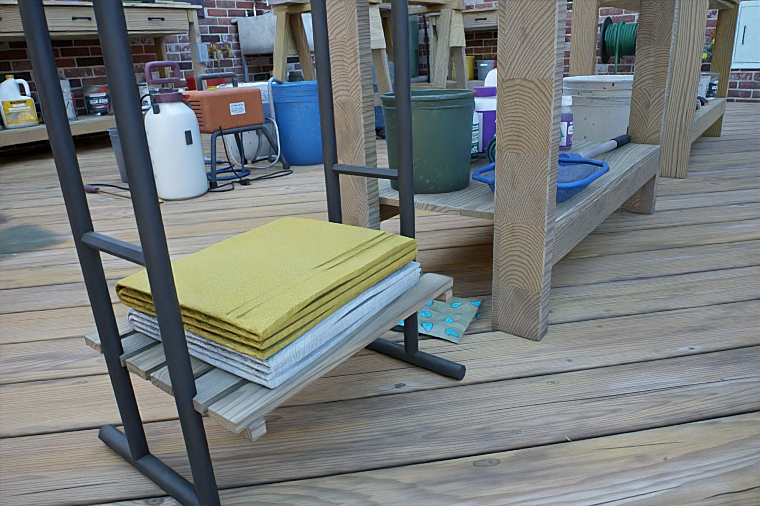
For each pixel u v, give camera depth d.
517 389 0.764
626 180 1.187
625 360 0.818
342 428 0.703
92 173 2.605
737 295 1.005
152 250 0.447
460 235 1.422
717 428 0.659
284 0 2.697
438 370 0.799
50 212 1.899
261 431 0.486
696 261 1.174
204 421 0.729
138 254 0.468
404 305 0.671
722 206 1.558
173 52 4.271
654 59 1.388
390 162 1.076
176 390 0.496
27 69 3.459
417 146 1.010
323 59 0.759
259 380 0.514
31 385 0.830
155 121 1.854
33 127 3.004
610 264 1.183
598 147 1.254
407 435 0.683
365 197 1.019
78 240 0.533
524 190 0.818
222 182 2.227
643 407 0.709
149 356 0.581
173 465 0.649
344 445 0.671
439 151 1.010
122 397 0.598
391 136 1.042
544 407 0.722
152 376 0.544
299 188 2.044
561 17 0.723
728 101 4.336
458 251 1.310
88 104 3.585
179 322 0.479
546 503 0.566
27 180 2.530
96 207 1.931
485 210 0.918
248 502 0.588
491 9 4.809
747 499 0.551
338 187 0.830
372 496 0.589
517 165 0.812
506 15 0.752
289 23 3.004
